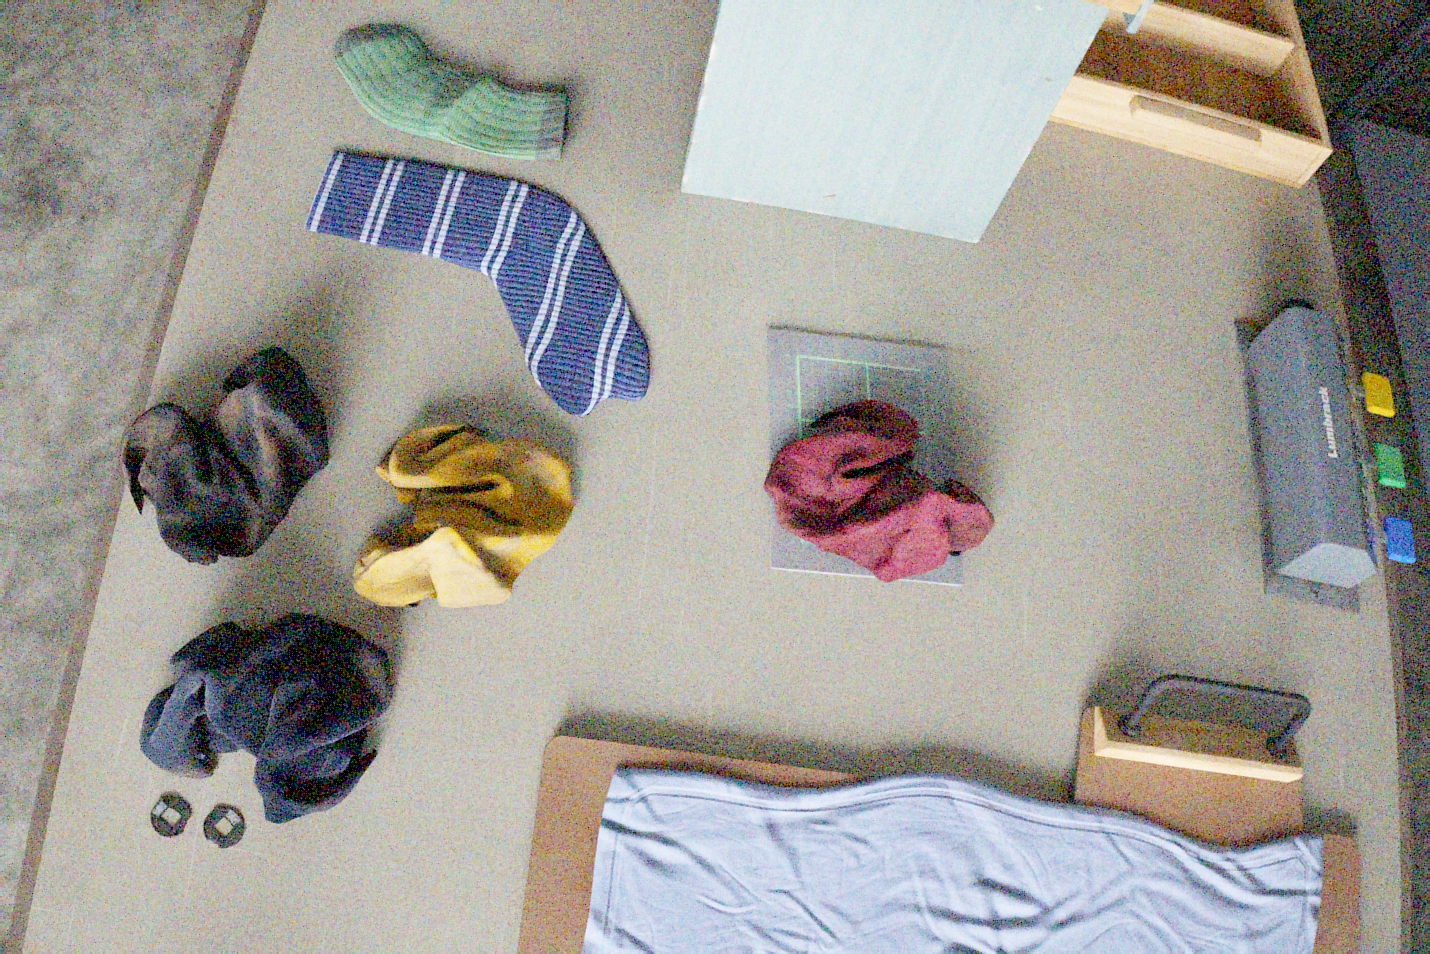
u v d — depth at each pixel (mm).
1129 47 888
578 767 729
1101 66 881
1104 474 784
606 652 756
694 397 803
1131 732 709
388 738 745
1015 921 696
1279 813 709
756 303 822
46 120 1932
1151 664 747
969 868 706
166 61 1959
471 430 795
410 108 859
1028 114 694
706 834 715
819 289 825
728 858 711
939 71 678
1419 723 1594
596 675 753
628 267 832
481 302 826
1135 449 789
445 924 714
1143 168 858
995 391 802
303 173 860
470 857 724
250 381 735
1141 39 888
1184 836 706
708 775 722
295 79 886
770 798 720
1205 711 737
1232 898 694
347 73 877
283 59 893
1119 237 839
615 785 724
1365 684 739
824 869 708
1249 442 790
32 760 1630
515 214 840
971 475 785
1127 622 755
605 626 761
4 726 1643
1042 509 777
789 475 772
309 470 785
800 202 834
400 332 820
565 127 867
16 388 1786
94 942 715
